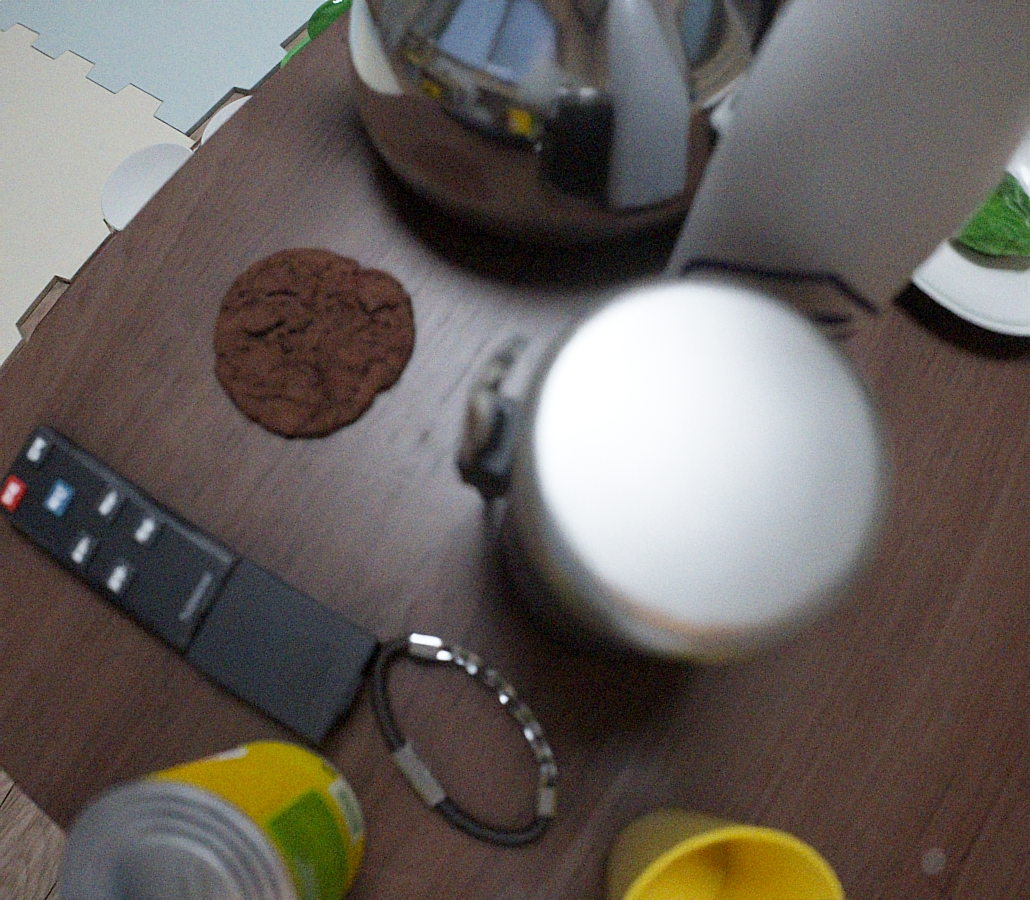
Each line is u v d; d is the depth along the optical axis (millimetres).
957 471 313
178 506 297
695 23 233
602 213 288
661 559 148
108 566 269
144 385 312
